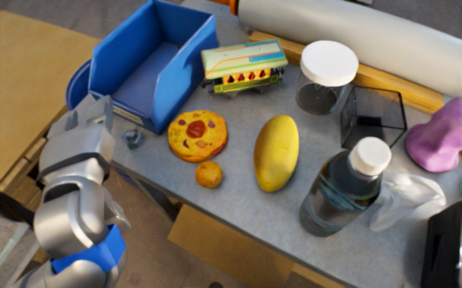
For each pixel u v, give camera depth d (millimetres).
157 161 462
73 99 923
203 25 472
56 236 220
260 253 796
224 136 460
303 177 436
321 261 371
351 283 354
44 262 1160
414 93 474
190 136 455
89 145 287
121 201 1313
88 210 239
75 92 940
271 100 520
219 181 420
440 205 400
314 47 448
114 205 328
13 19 1438
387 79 493
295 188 427
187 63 475
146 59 588
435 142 396
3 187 896
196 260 1161
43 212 227
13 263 983
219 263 815
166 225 1245
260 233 394
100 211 255
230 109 513
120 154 472
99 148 290
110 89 529
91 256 233
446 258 307
